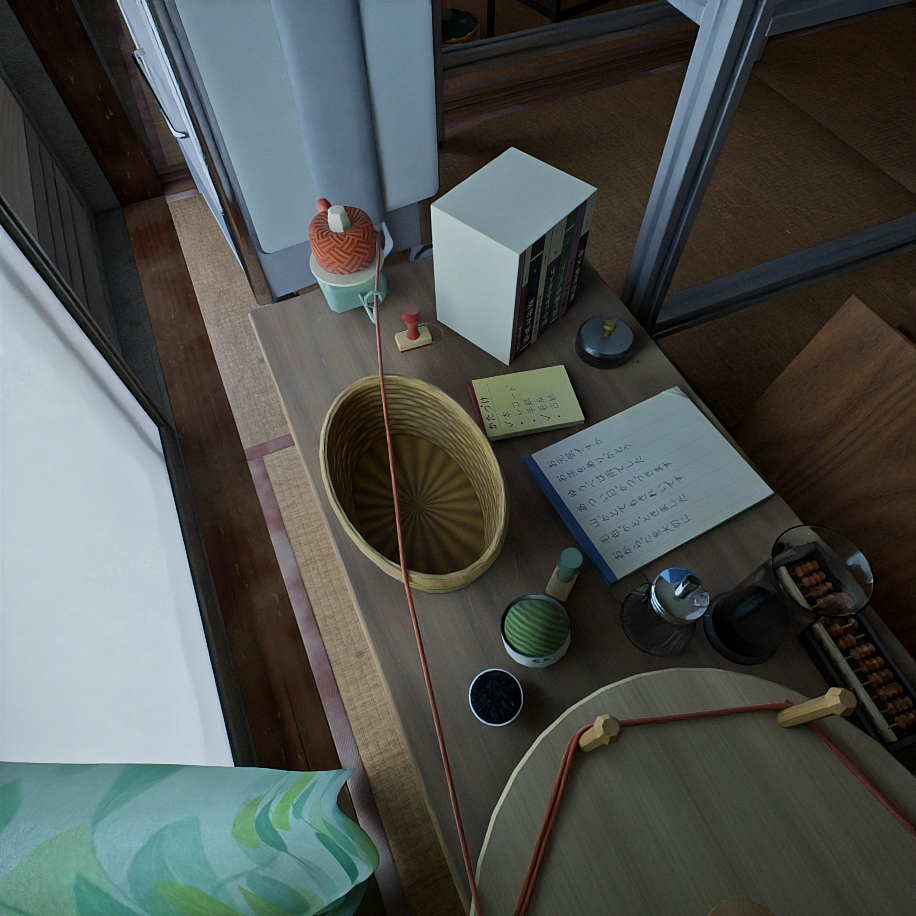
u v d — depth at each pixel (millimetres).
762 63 1876
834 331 803
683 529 672
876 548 820
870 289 1364
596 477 707
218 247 1455
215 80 798
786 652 611
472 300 761
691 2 658
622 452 724
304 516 1083
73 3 1199
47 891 273
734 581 650
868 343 770
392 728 901
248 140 877
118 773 294
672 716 498
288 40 795
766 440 927
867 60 1881
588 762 488
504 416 751
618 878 448
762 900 441
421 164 1051
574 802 474
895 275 1387
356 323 848
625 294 979
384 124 962
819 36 1960
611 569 648
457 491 702
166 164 1628
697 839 460
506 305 720
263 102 848
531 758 490
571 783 481
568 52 1918
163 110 1006
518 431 739
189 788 387
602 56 1903
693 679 521
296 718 907
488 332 784
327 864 606
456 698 590
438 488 704
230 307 1350
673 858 454
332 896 546
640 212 1511
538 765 487
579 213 704
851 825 464
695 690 516
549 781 481
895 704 574
